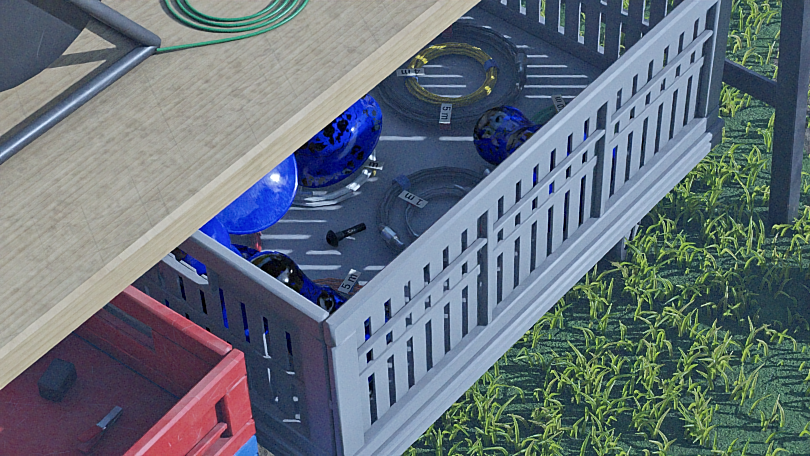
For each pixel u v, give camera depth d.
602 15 2.001
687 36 1.774
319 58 1.121
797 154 1.933
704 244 2.004
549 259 1.757
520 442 1.825
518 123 1.815
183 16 1.153
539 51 1.996
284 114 1.087
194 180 1.051
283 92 1.101
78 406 1.591
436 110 1.935
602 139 1.716
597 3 1.916
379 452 1.631
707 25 1.826
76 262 1.009
